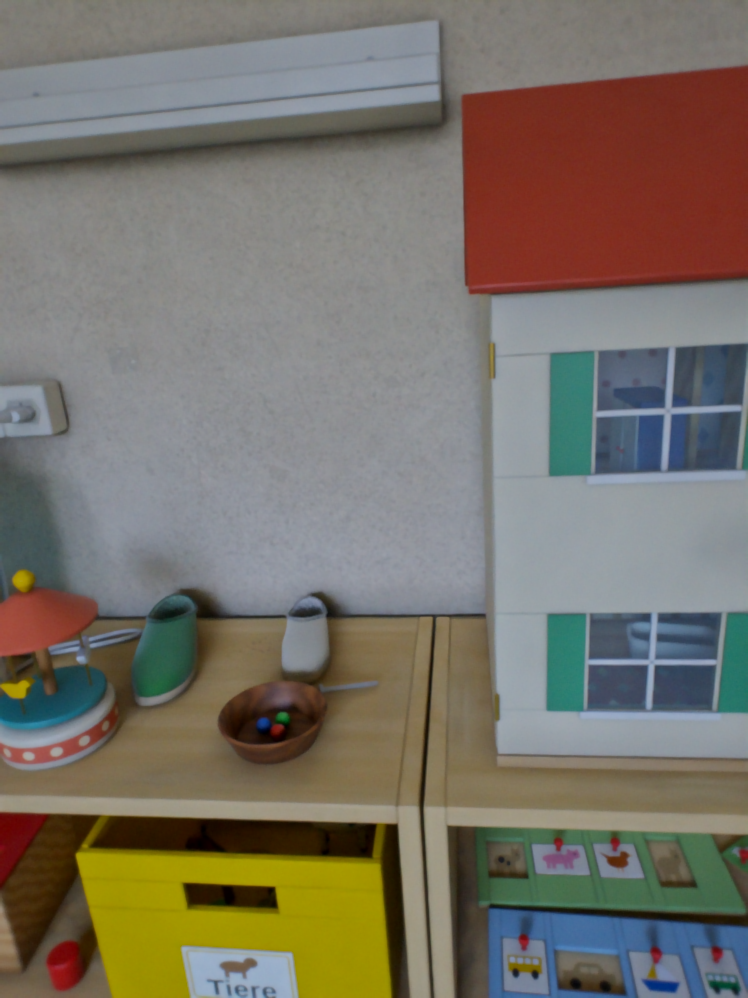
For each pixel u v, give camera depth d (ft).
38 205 2.547
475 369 2.562
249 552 2.906
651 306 1.530
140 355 2.686
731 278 1.499
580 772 1.922
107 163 2.474
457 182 2.369
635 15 2.162
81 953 2.491
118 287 2.611
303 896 2.058
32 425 2.688
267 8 2.266
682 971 2.326
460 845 2.945
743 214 1.473
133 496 2.882
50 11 2.339
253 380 2.668
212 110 2.067
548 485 1.684
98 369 2.723
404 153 2.358
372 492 2.760
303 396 2.667
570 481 1.675
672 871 2.731
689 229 1.473
